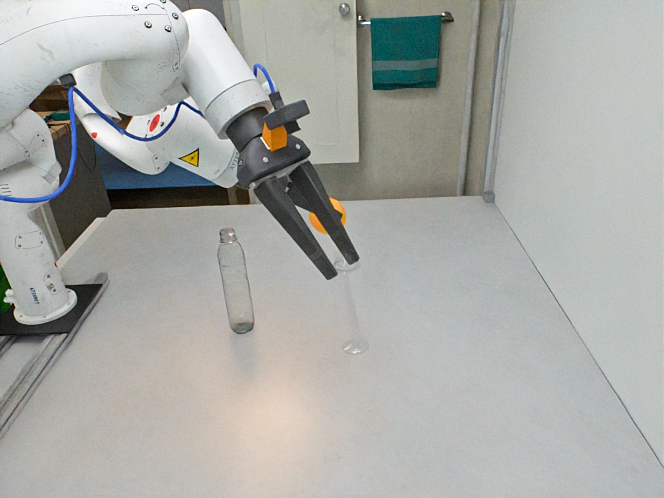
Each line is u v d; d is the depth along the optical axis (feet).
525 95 4.235
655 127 2.492
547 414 2.844
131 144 2.415
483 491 2.459
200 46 1.833
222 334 3.575
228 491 2.518
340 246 2.000
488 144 5.017
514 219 4.624
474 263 4.235
